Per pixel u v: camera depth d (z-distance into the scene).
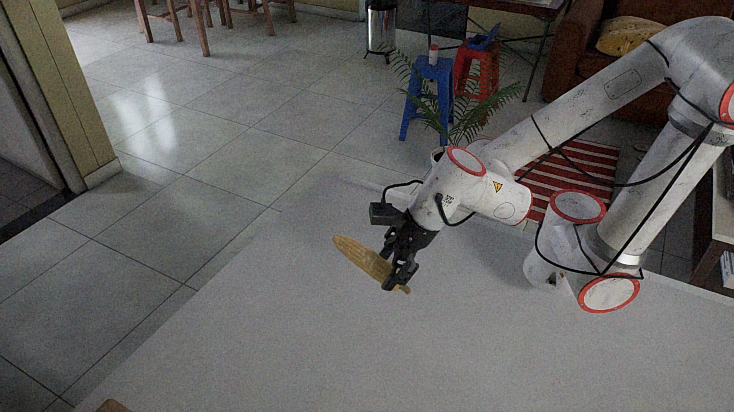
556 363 1.007
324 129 3.138
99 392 0.967
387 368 1.002
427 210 0.878
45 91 2.308
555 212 1.051
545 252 1.119
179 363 1.016
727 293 1.874
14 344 1.906
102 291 2.109
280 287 1.173
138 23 4.703
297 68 3.865
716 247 1.752
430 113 2.244
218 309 1.123
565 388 0.964
